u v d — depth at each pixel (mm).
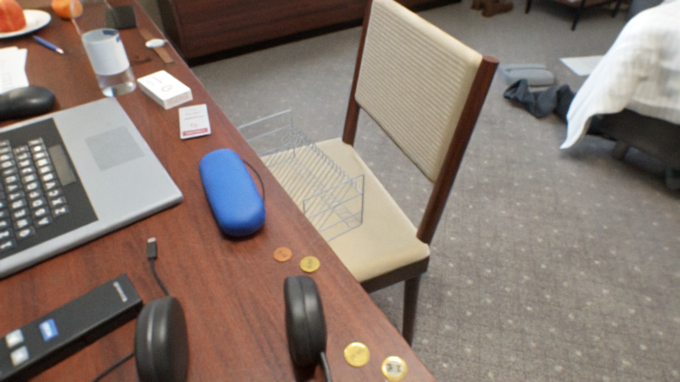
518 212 1630
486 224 1584
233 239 531
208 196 551
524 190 1724
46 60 918
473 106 716
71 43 985
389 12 889
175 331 375
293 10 2637
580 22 3076
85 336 418
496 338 1241
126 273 492
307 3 2660
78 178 595
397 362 409
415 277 964
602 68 1661
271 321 446
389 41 903
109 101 755
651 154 1659
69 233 518
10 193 572
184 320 412
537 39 2853
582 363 1183
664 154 1619
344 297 467
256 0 2482
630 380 1148
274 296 469
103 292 448
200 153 665
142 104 777
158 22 2700
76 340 412
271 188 603
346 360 411
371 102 1004
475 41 2831
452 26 3029
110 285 454
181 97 772
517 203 1667
